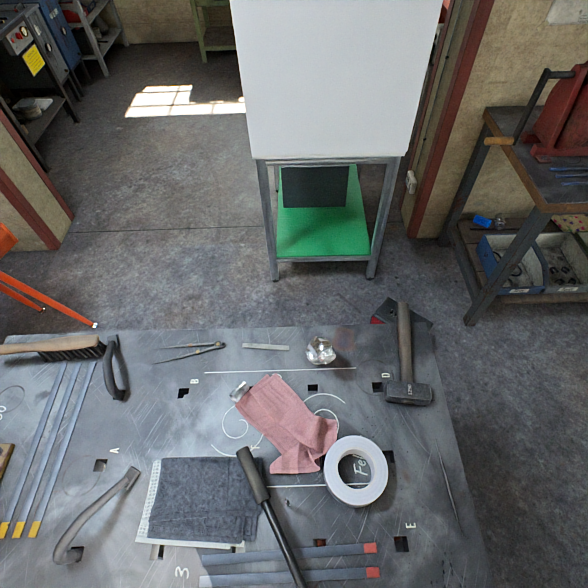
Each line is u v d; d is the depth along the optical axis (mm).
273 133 1366
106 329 1971
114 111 3330
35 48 2713
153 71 3798
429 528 737
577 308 1991
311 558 712
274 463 798
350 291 2088
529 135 1421
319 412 880
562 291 1795
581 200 1247
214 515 735
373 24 1086
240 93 3478
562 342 1871
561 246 1966
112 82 3671
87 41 3546
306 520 749
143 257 2271
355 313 2001
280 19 1073
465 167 1900
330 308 2023
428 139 1898
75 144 3026
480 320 1959
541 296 1798
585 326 1924
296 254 1954
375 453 776
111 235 2390
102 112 3325
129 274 2193
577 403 1686
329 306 2031
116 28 4053
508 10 1347
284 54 1149
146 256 2275
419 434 845
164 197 2603
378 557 711
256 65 1174
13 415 889
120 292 2115
